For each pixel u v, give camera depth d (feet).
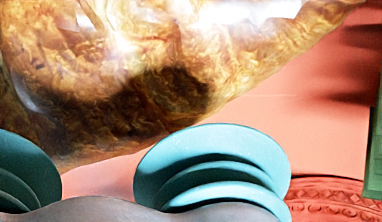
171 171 0.322
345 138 0.557
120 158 0.735
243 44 0.406
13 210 0.300
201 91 0.435
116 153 0.489
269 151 0.318
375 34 0.479
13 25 0.408
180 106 0.449
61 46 0.411
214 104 0.448
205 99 0.441
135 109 0.449
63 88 0.434
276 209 0.293
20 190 0.316
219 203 0.283
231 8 0.392
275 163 0.323
